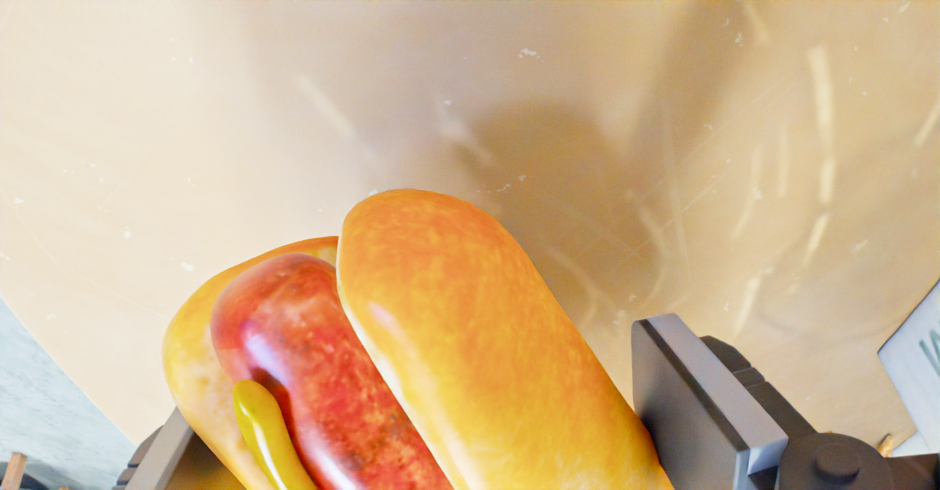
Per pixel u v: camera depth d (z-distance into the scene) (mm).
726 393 66
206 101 106
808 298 187
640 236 151
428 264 59
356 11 97
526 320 68
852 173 142
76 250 130
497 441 61
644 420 91
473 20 101
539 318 71
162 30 94
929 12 105
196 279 143
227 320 62
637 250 155
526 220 141
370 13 98
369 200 69
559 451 67
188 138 112
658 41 108
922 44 111
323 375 63
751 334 199
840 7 104
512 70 110
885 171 143
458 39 104
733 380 68
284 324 61
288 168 121
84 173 114
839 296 190
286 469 62
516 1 99
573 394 72
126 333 157
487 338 61
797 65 114
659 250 156
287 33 98
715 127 126
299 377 62
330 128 115
